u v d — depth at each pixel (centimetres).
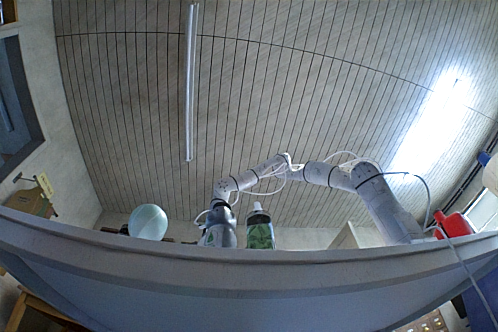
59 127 176.7
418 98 194.8
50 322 141.7
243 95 192.4
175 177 247.0
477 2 123.1
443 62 168.5
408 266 33.0
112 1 134.3
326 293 31.1
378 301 55.7
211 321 54.2
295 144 226.2
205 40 162.0
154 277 26.5
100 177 243.4
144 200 269.1
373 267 32.6
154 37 156.9
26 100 132.3
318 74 182.1
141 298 42.4
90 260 25.8
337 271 31.6
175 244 30.5
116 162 230.6
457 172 268.4
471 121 211.4
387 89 189.9
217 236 37.8
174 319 53.7
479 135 225.5
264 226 48.1
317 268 31.8
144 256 28.7
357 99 196.8
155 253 29.1
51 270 36.8
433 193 293.6
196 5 141.0
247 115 204.6
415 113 205.9
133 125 204.4
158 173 242.6
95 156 224.2
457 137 226.8
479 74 171.4
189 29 148.6
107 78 173.3
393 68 176.7
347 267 32.4
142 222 44.1
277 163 95.4
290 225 311.0
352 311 59.0
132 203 272.3
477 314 81.7
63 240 26.8
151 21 148.7
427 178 270.4
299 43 165.6
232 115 203.9
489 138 228.0
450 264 33.5
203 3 144.1
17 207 108.2
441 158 248.1
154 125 205.8
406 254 35.1
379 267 32.7
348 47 166.8
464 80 178.1
